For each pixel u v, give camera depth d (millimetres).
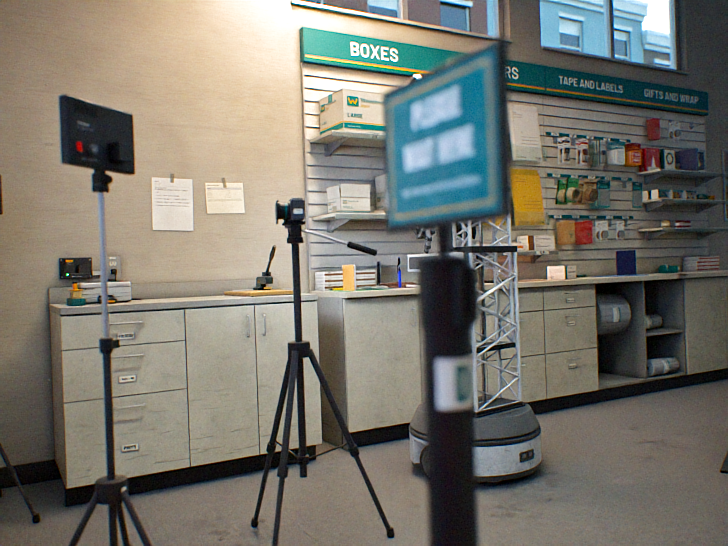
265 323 3185
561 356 4324
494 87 739
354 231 4070
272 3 3848
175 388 3007
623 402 4556
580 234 4912
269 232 3819
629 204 5300
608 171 5202
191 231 3598
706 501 2651
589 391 4447
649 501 2674
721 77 5952
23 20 3214
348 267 3603
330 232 3987
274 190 3837
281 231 3855
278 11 3866
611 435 3706
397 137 915
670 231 5199
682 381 5034
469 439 819
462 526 812
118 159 1738
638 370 4820
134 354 2922
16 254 3184
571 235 4809
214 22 3678
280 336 3260
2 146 3162
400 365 3716
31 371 3209
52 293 3243
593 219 5093
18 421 3178
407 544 2341
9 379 3162
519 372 3139
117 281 3125
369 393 3616
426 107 853
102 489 1699
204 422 3070
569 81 4947
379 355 3650
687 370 4970
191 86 3610
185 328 3035
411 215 891
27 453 3195
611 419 4080
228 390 3128
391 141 929
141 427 2932
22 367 3190
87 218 3342
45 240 3247
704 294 5069
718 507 2583
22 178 3202
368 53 4101
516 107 4713
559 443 3579
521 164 4744
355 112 3749
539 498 2752
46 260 3248
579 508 2625
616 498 2721
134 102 3462
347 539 2403
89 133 1683
